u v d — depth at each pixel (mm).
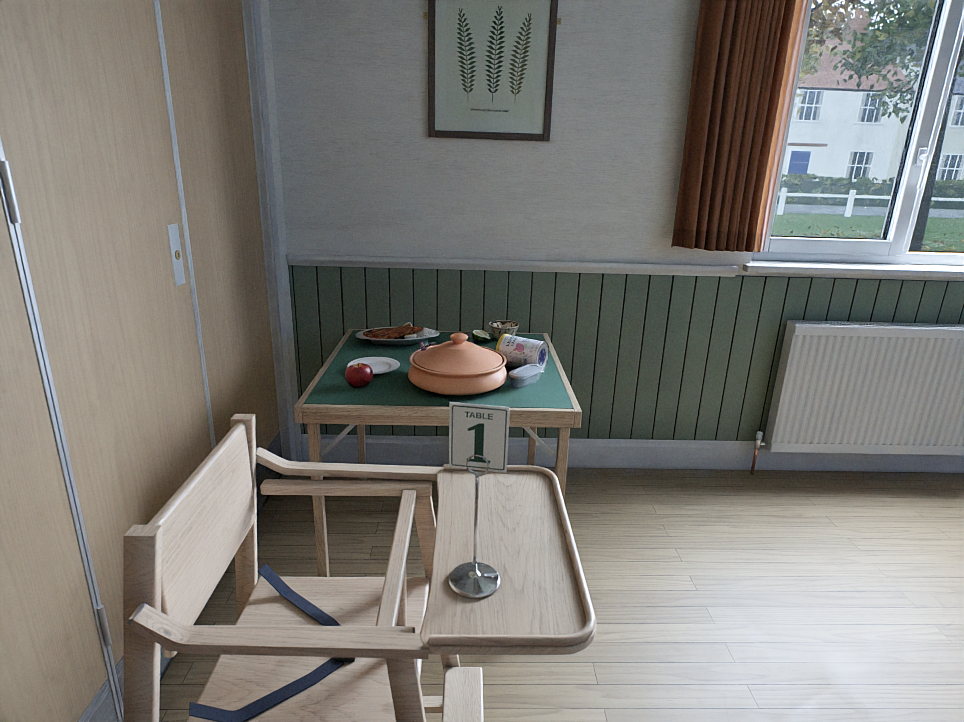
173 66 1563
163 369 1543
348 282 2469
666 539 2253
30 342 1070
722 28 2142
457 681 1227
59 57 1130
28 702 1083
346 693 906
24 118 1045
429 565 1155
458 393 1629
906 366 2564
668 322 2565
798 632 1822
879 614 1907
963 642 1804
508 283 2491
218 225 1865
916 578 2082
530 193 2382
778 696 1599
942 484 2717
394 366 1848
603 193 2390
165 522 750
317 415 1583
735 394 2682
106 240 1289
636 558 2139
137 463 1429
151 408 1488
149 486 1486
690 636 1793
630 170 2364
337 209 2380
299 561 2065
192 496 823
